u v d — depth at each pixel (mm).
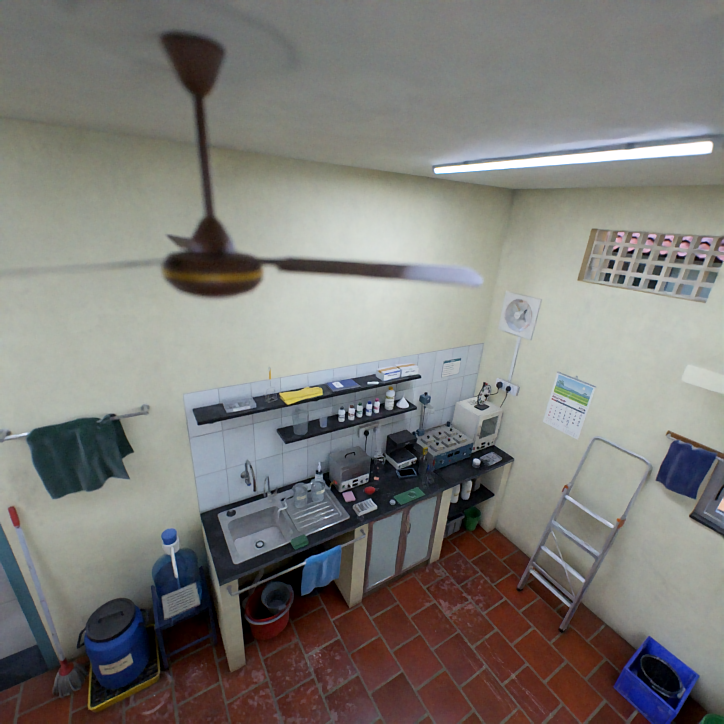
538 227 2847
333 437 2921
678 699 2441
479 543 3537
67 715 2191
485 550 3466
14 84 987
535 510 3283
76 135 1562
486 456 3352
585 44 575
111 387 1981
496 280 3249
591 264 2667
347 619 2802
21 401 1799
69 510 2099
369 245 2474
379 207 2410
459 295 3084
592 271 2727
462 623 2825
